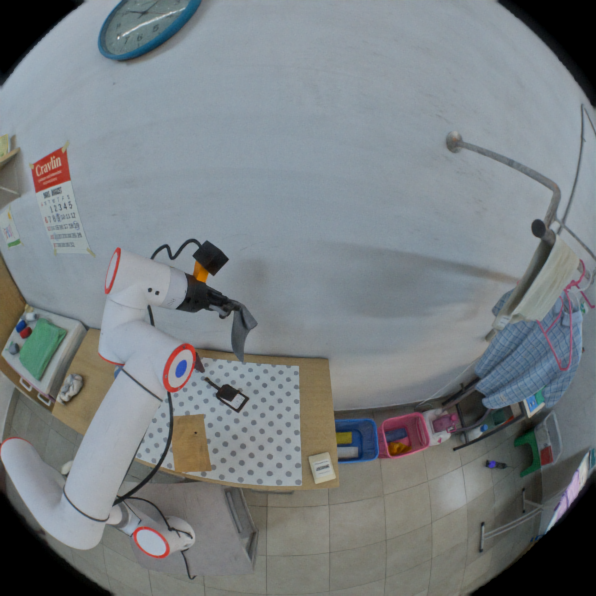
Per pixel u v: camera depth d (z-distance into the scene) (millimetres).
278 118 343
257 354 880
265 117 340
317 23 191
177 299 361
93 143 309
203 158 390
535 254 205
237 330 565
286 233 520
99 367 666
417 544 569
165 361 250
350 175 421
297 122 349
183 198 449
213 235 519
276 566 546
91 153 325
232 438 596
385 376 1060
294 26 198
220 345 841
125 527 204
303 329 765
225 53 236
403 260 567
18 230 397
